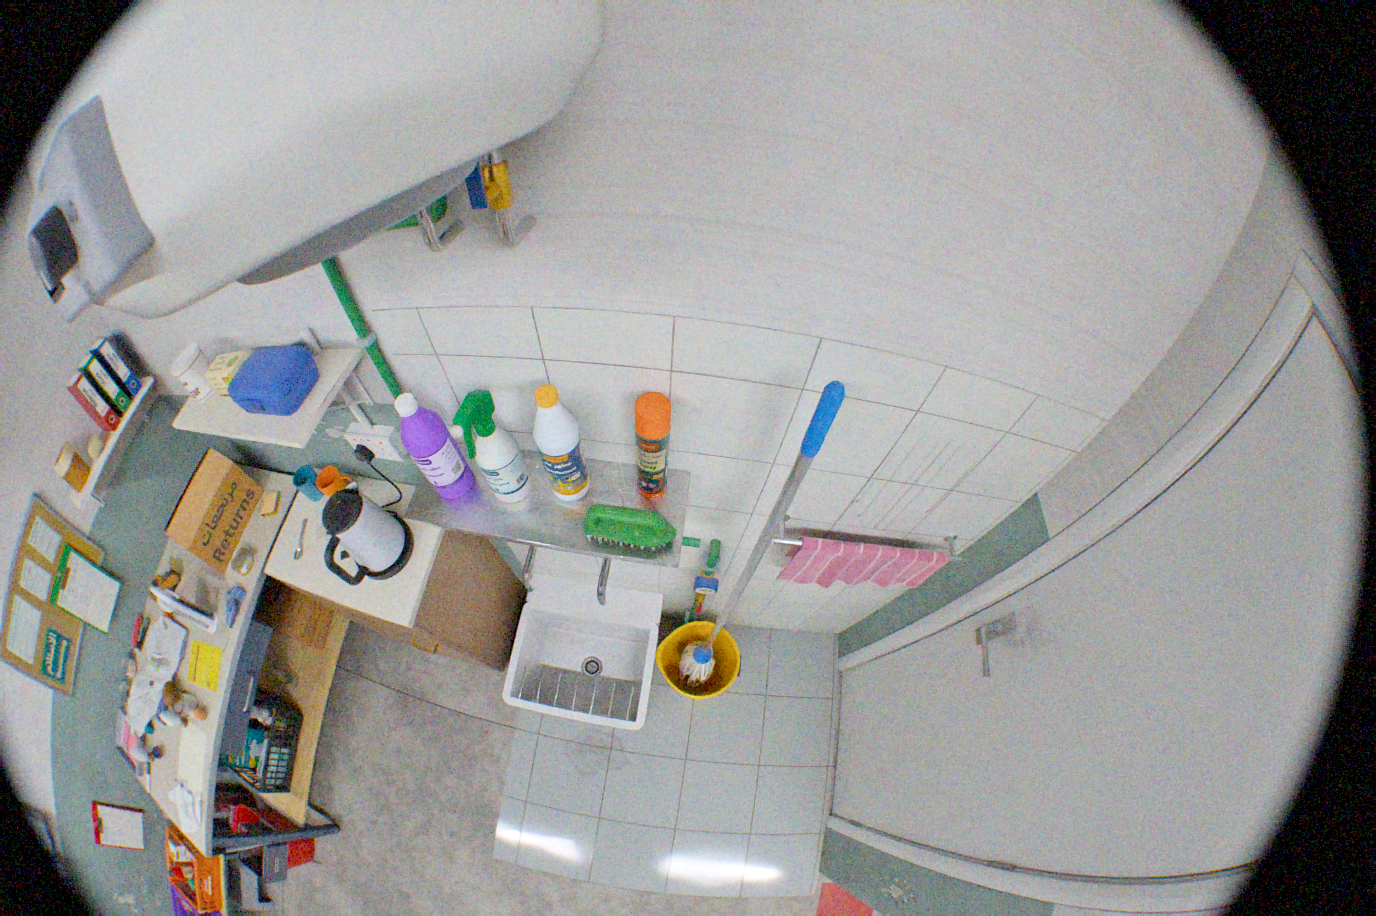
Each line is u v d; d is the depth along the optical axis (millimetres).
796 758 1504
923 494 802
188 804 511
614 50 272
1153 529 389
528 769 1468
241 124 58
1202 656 228
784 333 546
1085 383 466
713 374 632
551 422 639
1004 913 364
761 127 327
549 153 375
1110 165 201
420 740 1487
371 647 1683
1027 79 181
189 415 589
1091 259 310
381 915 991
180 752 608
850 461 754
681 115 328
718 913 1148
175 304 103
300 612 1364
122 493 746
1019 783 547
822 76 266
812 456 563
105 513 658
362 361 697
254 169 75
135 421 786
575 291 540
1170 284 260
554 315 574
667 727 1583
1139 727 311
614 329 584
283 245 117
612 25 248
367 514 846
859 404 630
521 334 610
